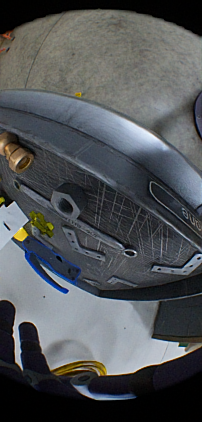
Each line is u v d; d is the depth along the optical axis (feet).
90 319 1.067
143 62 1.087
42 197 0.422
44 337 0.669
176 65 0.806
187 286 0.379
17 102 0.244
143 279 0.571
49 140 0.168
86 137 0.244
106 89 1.883
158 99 1.641
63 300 1.142
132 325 1.118
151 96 1.659
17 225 0.596
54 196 0.319
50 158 0.308
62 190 0.307
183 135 1.906
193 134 1.765
